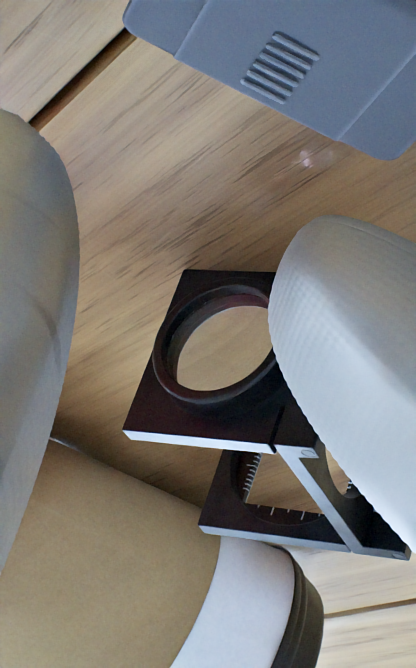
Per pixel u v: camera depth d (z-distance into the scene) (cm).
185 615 31.7
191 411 23.5
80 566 31.3
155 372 23.8
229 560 33.1
